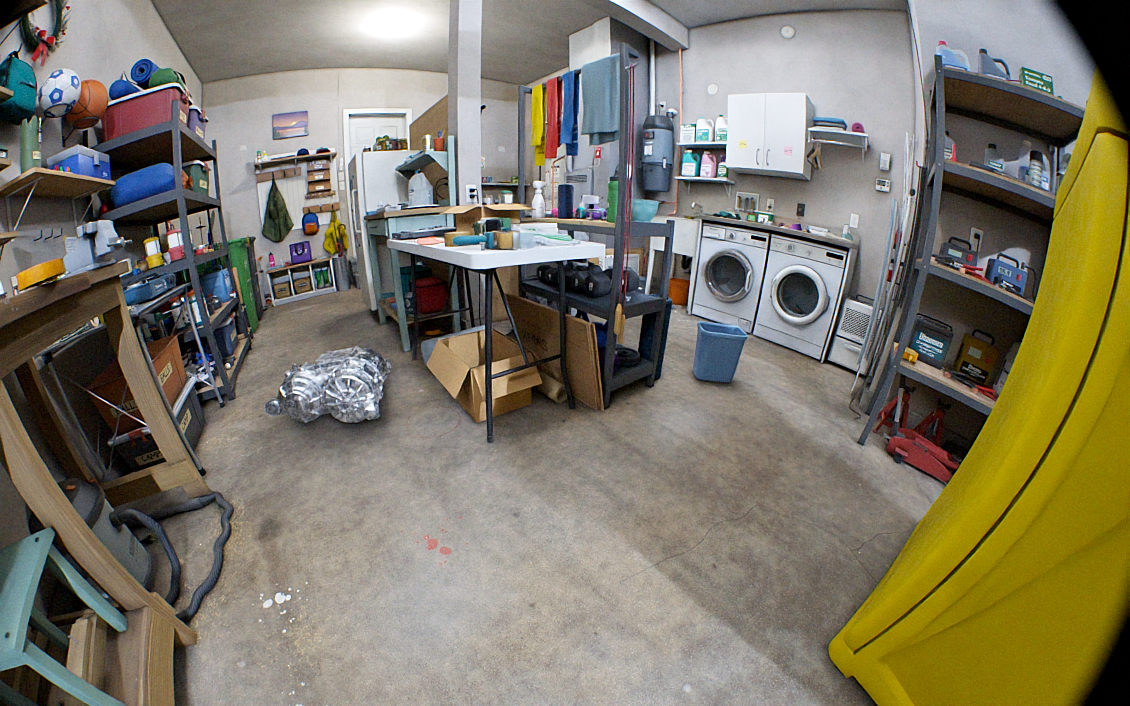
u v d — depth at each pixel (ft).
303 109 9.811
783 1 4.511
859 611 1.748
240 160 9.194
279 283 12.202
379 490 3.575
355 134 11.833
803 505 3.161
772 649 1.838
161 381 3.114
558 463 4.080
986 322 2.564
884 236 5.777
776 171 7.075
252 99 8.309
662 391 5.626
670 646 2.050
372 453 4.147
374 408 4.121
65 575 0.639
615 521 3.262
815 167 6.692
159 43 2.922
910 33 2.624
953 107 1.824
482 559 2.866
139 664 0.816
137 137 2.418
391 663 1.907
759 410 5.022
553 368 5.667
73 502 1.126
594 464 4.055
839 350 6.373
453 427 4.722
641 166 10.545
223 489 3.224
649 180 10.333
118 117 2.084
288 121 9.647
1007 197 1.534
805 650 1.739
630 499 3.525
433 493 3.593
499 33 9.018
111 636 0.839
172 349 3.598
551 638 2.192
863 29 3.602
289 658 1.740
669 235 4.573
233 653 1.602
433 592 2.523
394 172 7.674
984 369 2.477
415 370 6.316
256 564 2.443
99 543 0.990
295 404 4.160
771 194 8.090
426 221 6.325
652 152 9.766
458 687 1.806
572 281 5.343
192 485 2.894
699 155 9.497
